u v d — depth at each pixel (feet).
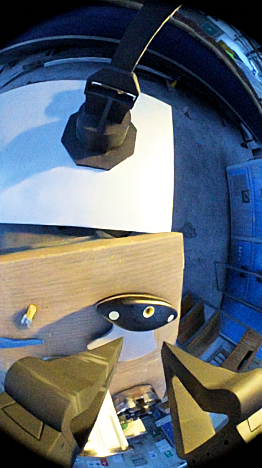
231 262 4.907
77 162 0.848
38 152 0.734
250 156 6.374
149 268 0.455
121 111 0.579
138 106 0.976
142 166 1.069
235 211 4.453
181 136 3.571
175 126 3.452
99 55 1.648
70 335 0.372
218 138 4.414
